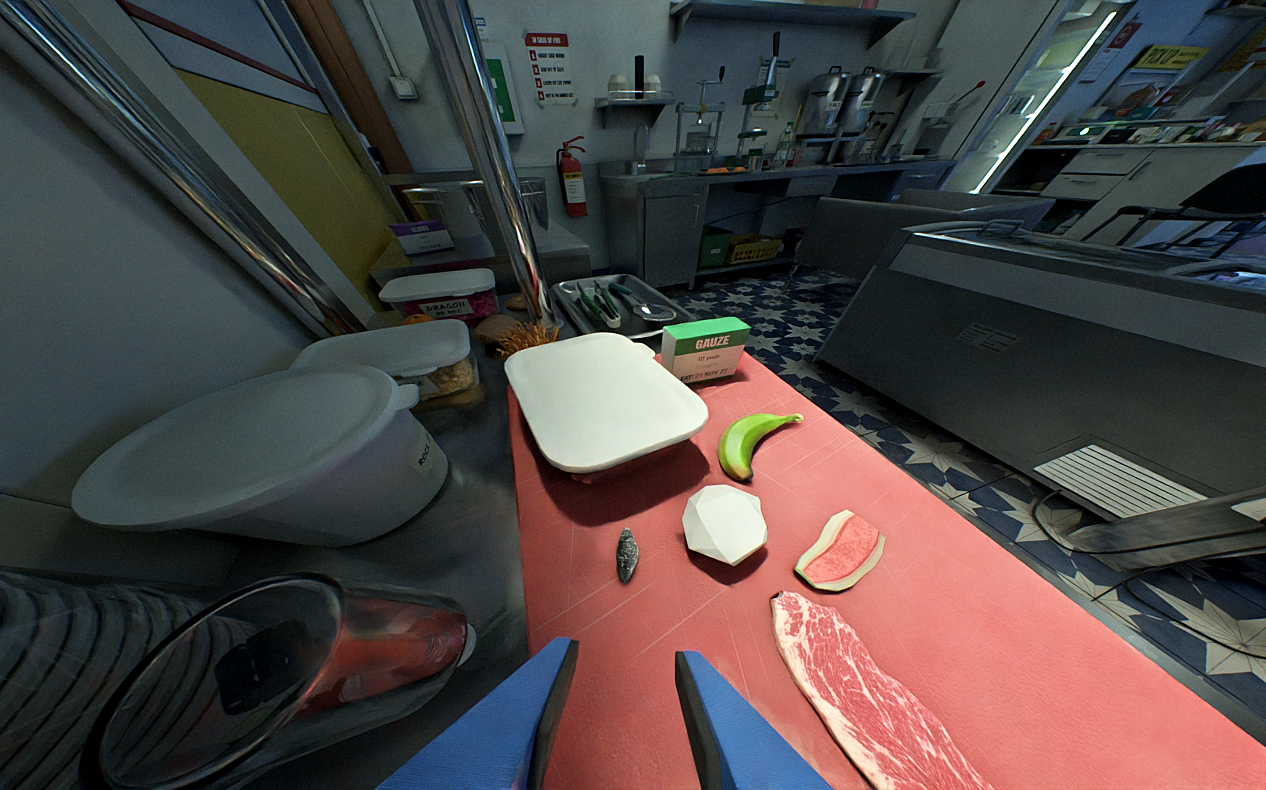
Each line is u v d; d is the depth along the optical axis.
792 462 0.255
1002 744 0.133
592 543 0.208
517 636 0.184
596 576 0.191
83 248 0.216
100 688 0.091
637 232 1.824
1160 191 2.343
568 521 0.221
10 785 0.076
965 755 0.131
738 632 0.167
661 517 0.221
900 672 0.152
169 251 0.272
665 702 0.147
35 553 0.155
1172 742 0.132
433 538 0.233
